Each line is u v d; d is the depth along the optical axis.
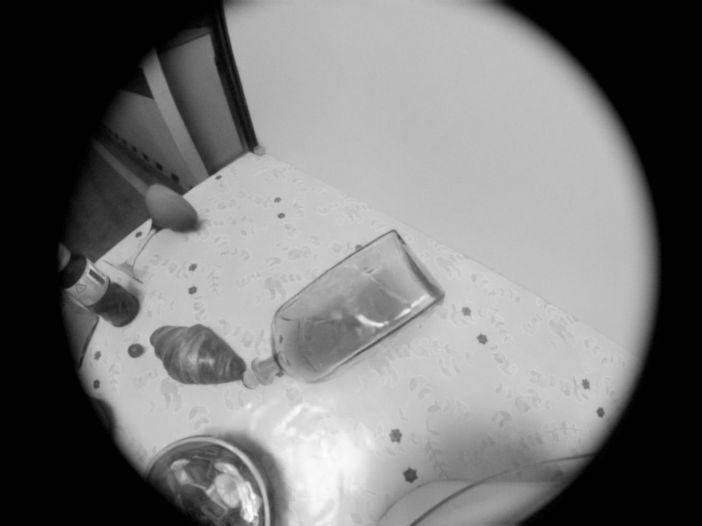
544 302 0.409
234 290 0.413
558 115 0.236
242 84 0.491
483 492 0.163
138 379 0.330
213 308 0.394
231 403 0.321
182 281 0.419
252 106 0.523
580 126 0.229
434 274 0.436
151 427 0.297
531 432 0.305
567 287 0.367
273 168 0.585
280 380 0.340
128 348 0.337
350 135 0.427
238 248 0.459
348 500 0.267
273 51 0.390
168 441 0.290
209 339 0.335
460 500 0.164
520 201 0.329
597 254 0.305
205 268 0.434
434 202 0.419
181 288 0.412
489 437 0.304
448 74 0.275
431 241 0.475
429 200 0.423
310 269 0.437
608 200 0.256
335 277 0.306
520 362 0.356
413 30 0.261
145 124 1.285
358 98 0.368
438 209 0.424
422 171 0.392
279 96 0.457
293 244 0.466
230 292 0.410
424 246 0.468
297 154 0.548
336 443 0.301
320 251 0.458
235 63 0.455
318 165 0.532
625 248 0.274
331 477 0.280
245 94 0.508
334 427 0.311
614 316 0.342
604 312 0.350
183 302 0.398
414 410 0.323
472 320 0.391
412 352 0.364
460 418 0.317
